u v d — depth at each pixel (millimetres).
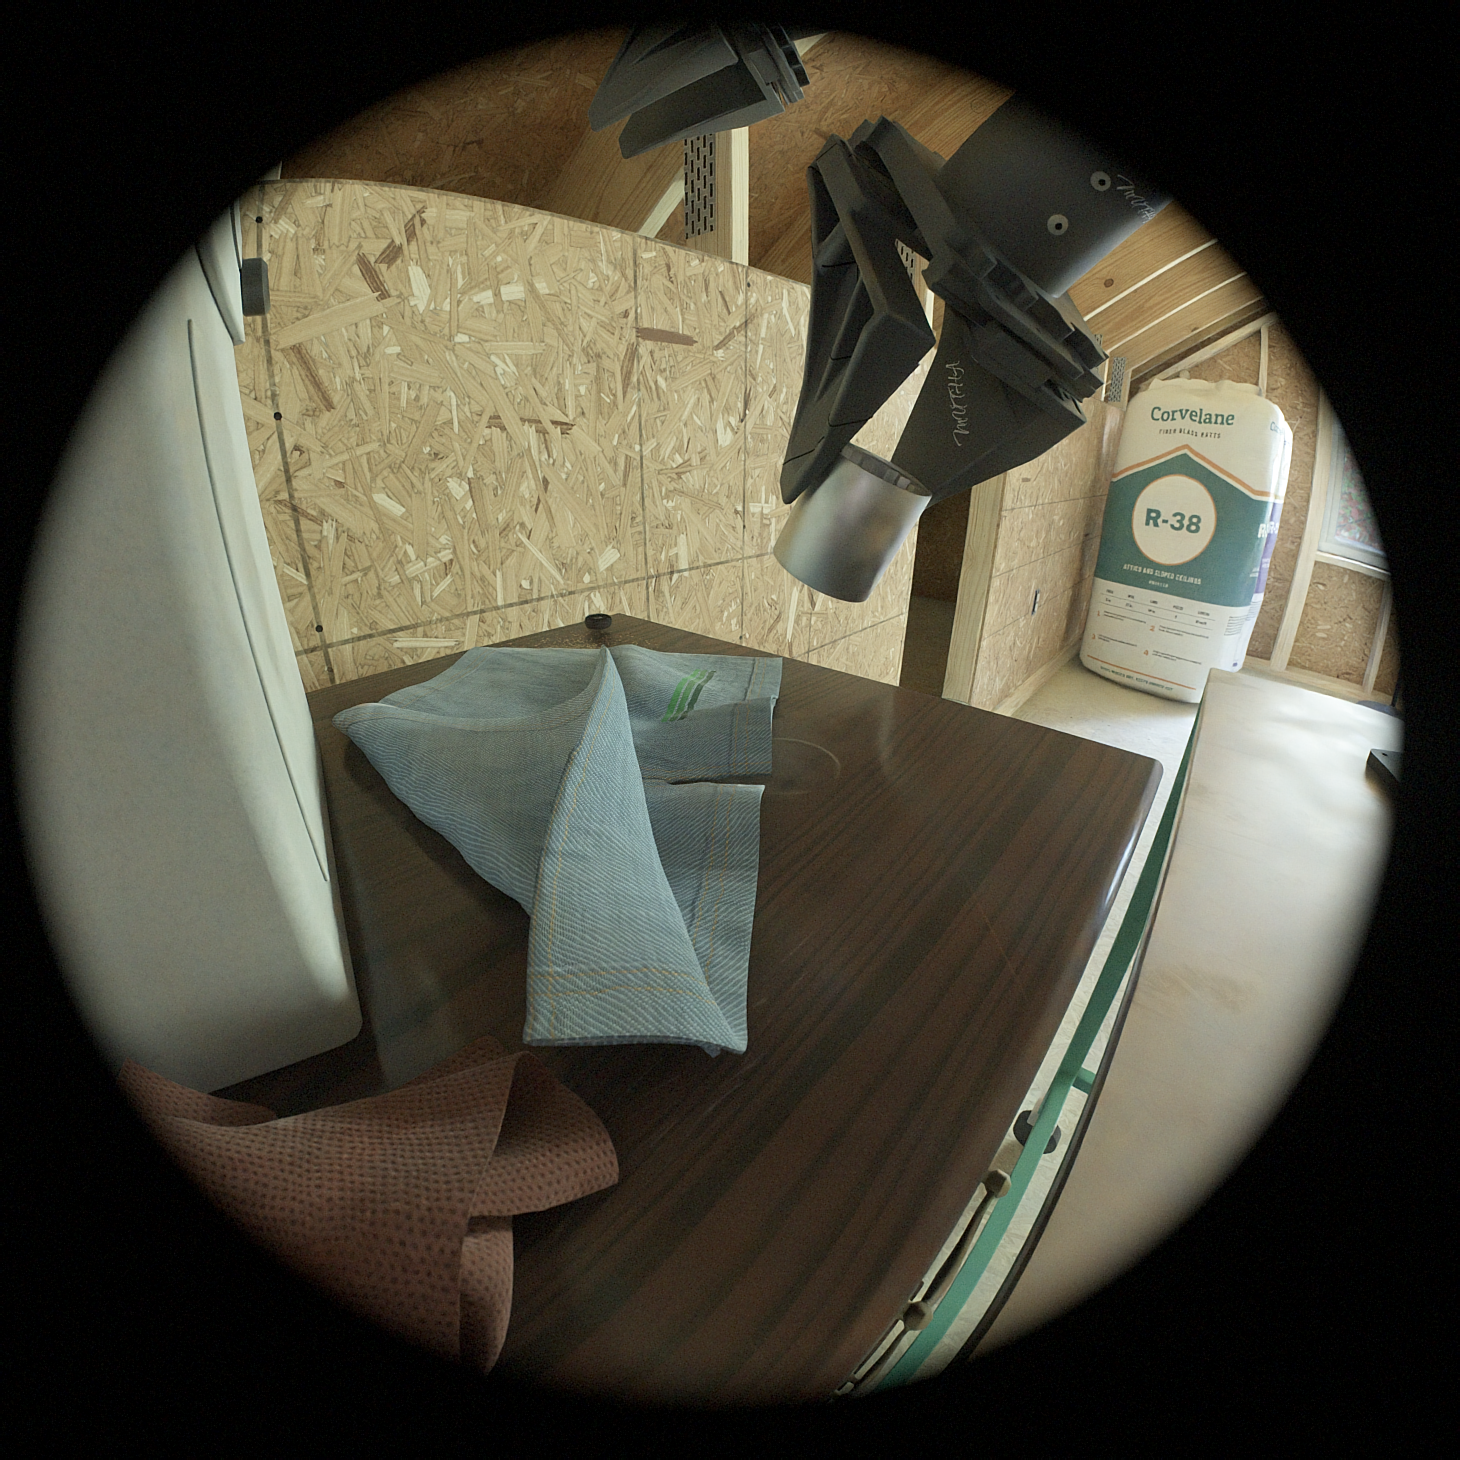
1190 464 2155
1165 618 2379
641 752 325
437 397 554
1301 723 432
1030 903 223
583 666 454
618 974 157
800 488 218
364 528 542
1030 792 296
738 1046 157
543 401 635
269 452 465
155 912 126
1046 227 150
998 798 292
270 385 449
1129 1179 149
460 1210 99
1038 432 197
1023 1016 176
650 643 529
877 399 182
